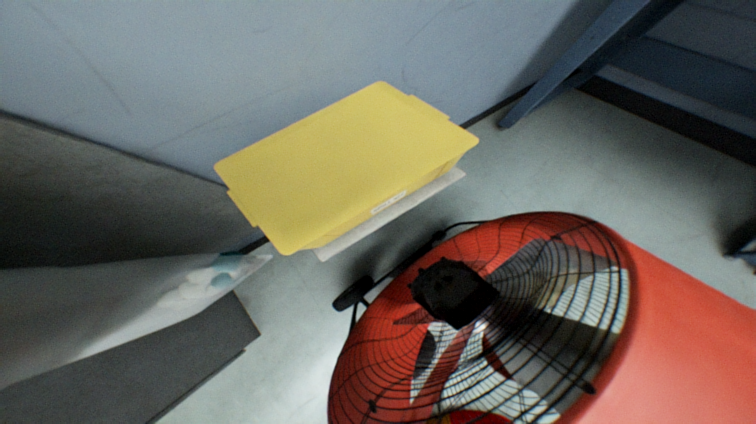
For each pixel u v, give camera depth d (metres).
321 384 0.693
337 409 0.250
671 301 0.130
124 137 0.246
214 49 0.220
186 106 0.254
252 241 0.796
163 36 0.191
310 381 0.698
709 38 0.695
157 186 0.305
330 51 0.293
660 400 0.097
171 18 0.184
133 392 0.421
